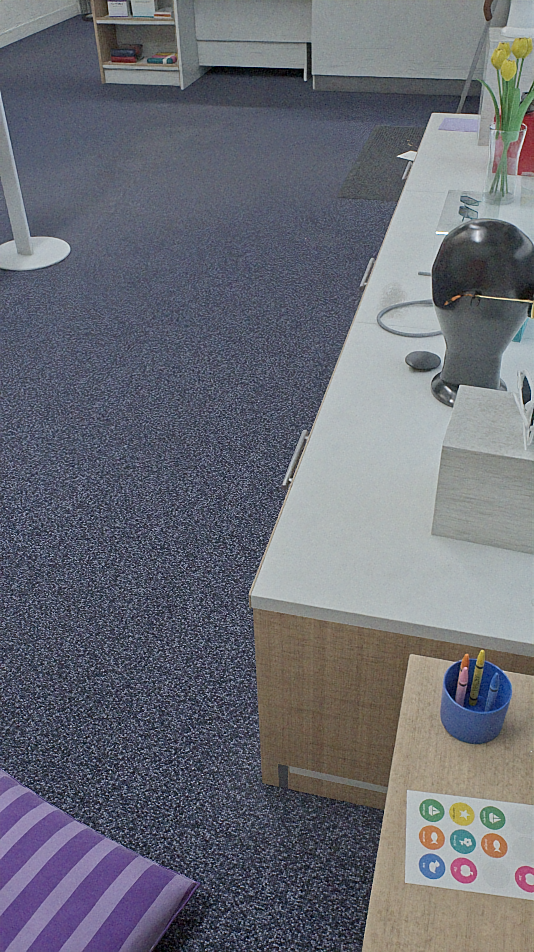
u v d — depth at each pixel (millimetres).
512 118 2104
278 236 3260
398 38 4729
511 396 1183
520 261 1308
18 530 1928
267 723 1296
